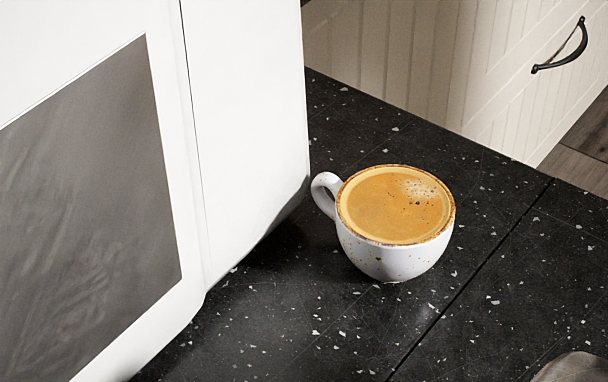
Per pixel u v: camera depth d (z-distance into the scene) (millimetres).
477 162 618
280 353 513
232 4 426
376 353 512
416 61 1099
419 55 1099
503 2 1242
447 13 1113
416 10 1042
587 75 1731
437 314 531
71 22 346
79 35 352
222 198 490
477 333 520
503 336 519
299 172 546
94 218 405
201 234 491
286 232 576
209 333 523
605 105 2088
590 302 534
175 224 459
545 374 369
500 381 498
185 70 419
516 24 1316
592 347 512
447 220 518
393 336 520
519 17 1314
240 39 442
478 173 610
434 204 529
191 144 448
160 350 501
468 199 594
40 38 337
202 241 494
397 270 519
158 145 419
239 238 522
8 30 324
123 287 445
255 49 456
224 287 546
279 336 521
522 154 1609
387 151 627
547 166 1952
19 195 361
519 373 501
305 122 533
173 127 426
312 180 608
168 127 422
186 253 480
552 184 602
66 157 374
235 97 460
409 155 624
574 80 1675
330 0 886
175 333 503
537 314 529
